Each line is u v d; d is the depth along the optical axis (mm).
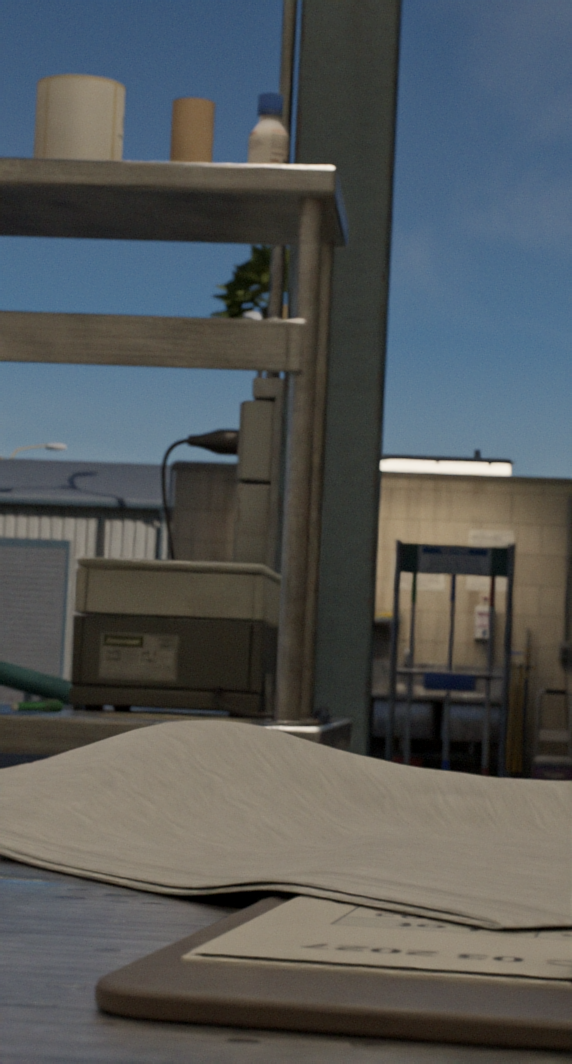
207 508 15366
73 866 497
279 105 2290
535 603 15164
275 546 3198
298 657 2194
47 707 2299
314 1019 287
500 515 15218
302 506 2200
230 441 3256
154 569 2507
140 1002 292
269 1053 271
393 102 3221
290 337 2200
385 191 3211
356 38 3228
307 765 632
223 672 2487
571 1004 297
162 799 602
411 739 15167
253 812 592
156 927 400
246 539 3227
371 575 3179
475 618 15084
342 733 2618
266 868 488
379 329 3199
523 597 15173
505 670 13293
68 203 2299
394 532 15263
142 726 2174
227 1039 280
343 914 385
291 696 2189
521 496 15216
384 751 14840
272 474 3222
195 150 2383
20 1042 271
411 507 15265
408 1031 285
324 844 568
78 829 582
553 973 318
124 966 315
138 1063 260
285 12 3300
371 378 3195
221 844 567
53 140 2312
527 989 310
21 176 2222
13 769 670
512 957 334
